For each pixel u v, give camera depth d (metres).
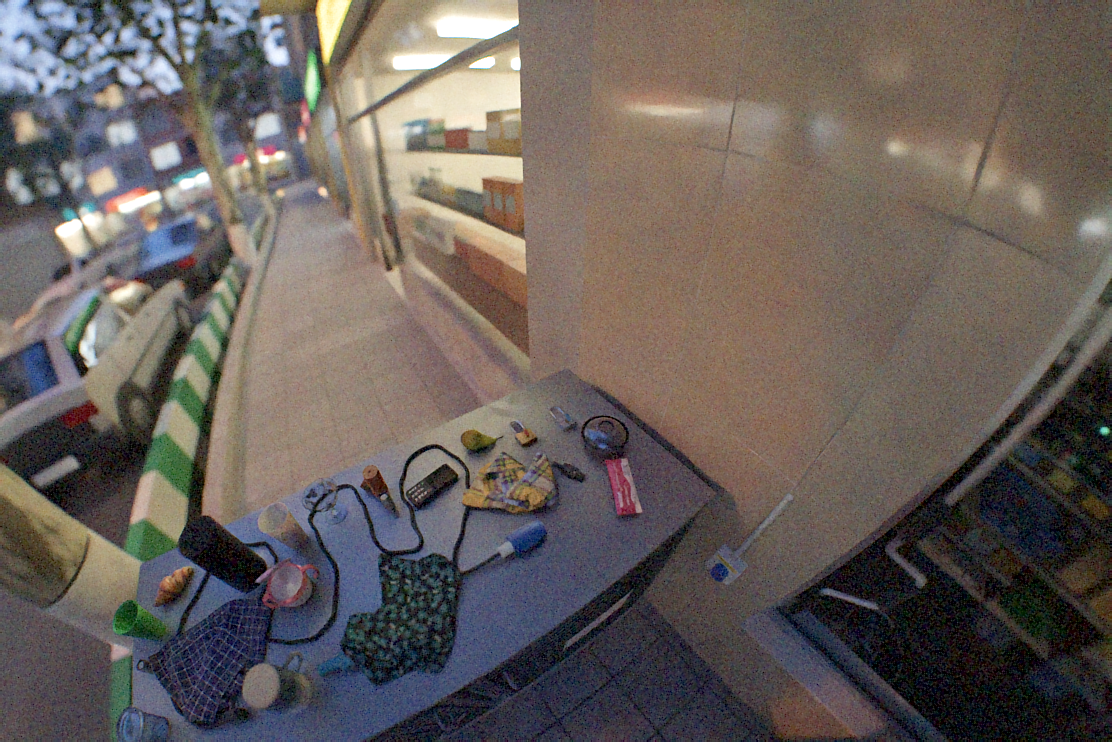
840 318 0.494
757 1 0.349
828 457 0.596
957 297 0.323
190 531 0.527
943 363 0.366
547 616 0.624
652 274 0.828
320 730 0.427
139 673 0.406
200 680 0.419
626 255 0.874
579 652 1.380
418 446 0.963
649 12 0.495
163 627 0.493
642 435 0.988
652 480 0.870
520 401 1.104
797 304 0.555
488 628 0.605
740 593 0.962
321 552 0.705
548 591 0.664
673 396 0.935
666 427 1.007
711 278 0.693
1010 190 0.215
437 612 0.607
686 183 0.641
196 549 0.534
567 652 1.246
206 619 0.536
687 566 1.170
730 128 0.511
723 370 0.760
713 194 0.604
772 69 0.398
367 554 0.712
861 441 0.525
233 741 0.372
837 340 0.512
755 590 0.898
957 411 0.362
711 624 1.159
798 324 0.567
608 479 0.877
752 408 0.726
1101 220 0.130
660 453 0.936
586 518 0.794
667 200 0.698
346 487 0.849
